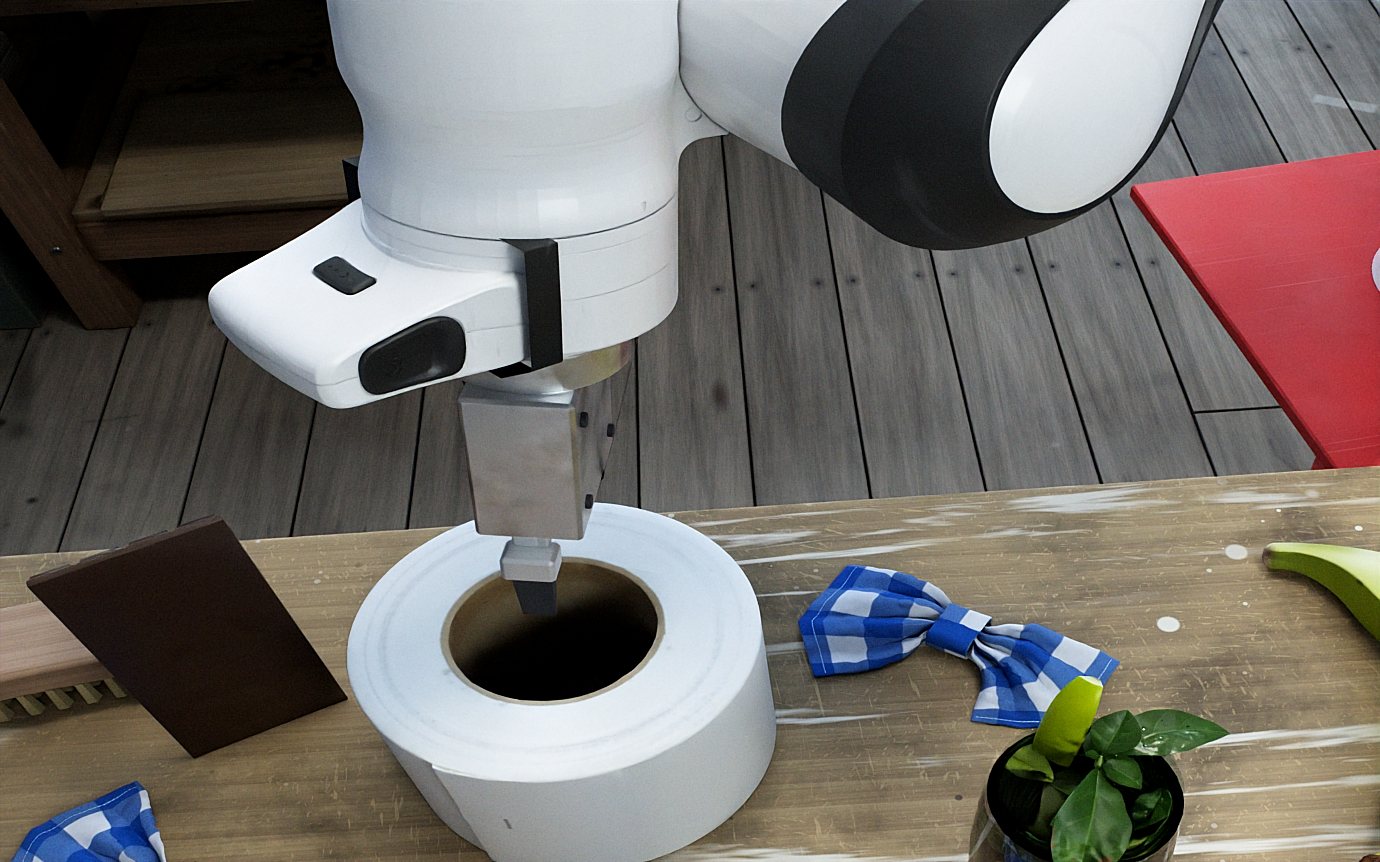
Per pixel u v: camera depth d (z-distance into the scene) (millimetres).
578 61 371
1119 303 2136
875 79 348
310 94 2135
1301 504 741
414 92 374
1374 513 735
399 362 409
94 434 2028
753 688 576
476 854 626
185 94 2168
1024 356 2068
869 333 2110
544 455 473
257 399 2062
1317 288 949
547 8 358
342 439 2003
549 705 554
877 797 637
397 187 403
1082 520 739
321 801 645
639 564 598
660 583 591
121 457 1995
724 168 2396
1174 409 1987
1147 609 700
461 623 593
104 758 664
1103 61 353
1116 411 1988
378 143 402
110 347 2148
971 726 660
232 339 424
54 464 1991
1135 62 360
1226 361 2046
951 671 680
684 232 2281
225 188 1987
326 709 678
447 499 1922
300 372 400
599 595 623
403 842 631
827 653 687
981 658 673
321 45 2267
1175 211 1007
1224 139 2398
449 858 625
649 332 2128
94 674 660
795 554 730
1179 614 698
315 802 645
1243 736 652
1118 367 2046
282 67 2229
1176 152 2378
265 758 661
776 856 620
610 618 639
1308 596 702
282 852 629
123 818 634
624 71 381
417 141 389
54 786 655
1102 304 2135
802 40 368
